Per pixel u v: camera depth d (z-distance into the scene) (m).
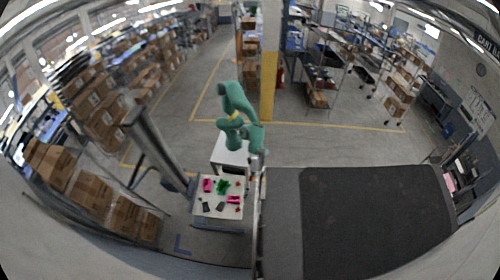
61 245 0.191
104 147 1.987
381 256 0.347
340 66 1.986
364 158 2.165
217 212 1.167
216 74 3.831
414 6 2.879
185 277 0.547
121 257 0.490
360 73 3.589
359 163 2.112
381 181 0.533
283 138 2.448
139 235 1.175
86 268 0.183
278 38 1.635
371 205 0.475
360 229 0.426
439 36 4.974
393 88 2.429
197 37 5.191
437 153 2.108
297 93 3.238
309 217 0.474
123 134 2.299
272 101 2.368
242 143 1.657
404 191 0.488
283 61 4.337
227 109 1.267
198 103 3.056
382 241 0.381
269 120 2.676
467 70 1.266
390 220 0.424
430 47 6.419
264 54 1.808
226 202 1.221
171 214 1.700
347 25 6.218
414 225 0.383
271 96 2.299
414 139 2.393
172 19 3.216
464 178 0.885
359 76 3.568
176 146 2.372
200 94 3.262
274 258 0.406
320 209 0.488
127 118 0.573
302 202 0.509
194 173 2.073
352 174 0.566
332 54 2.224
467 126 1.595
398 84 2.304
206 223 1.532
